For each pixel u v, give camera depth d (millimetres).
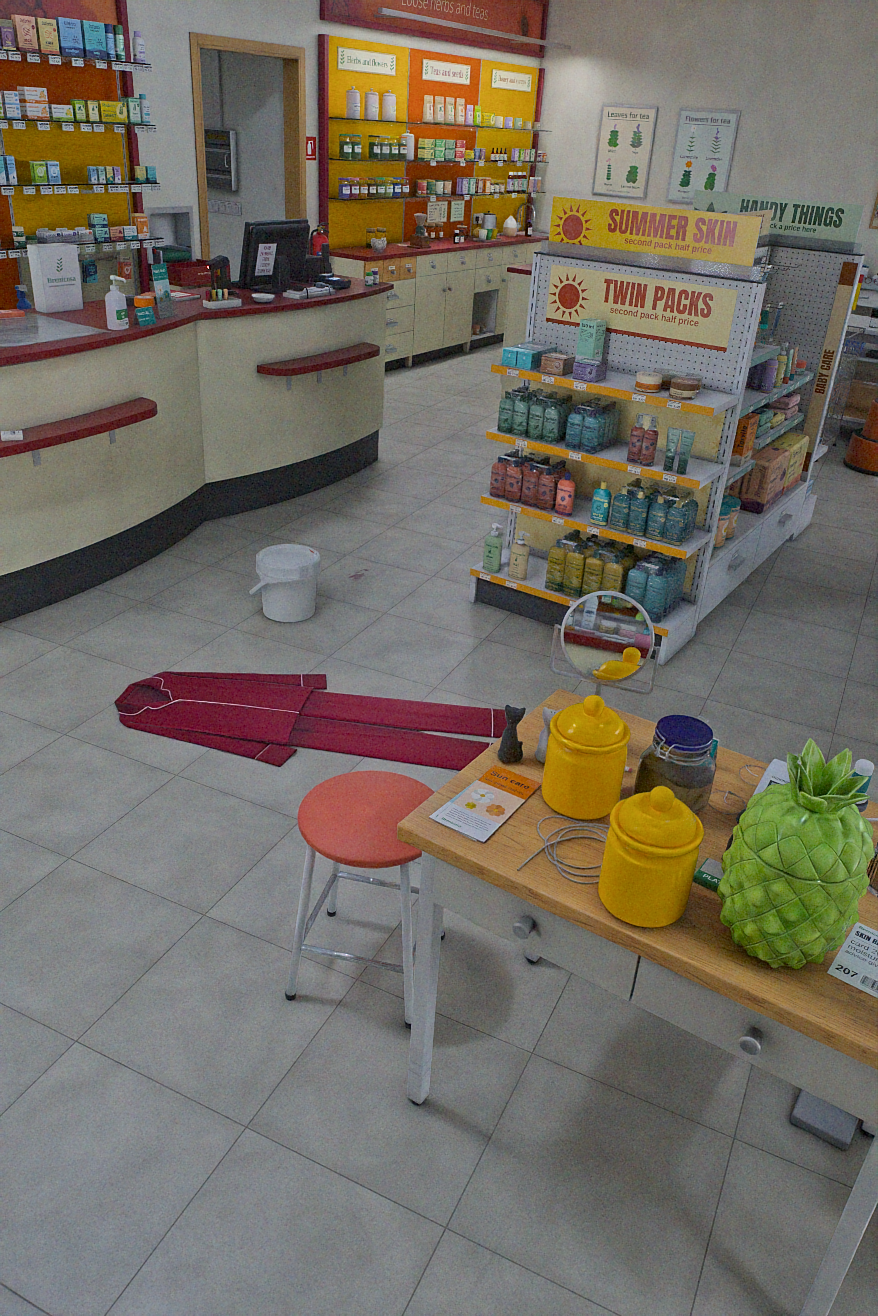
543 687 3656
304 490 5326
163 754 3140
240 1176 1916
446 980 2383
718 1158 2010
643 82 8742
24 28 4918
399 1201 1891
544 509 3948
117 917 2503
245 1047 2180
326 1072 2135
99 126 5386
